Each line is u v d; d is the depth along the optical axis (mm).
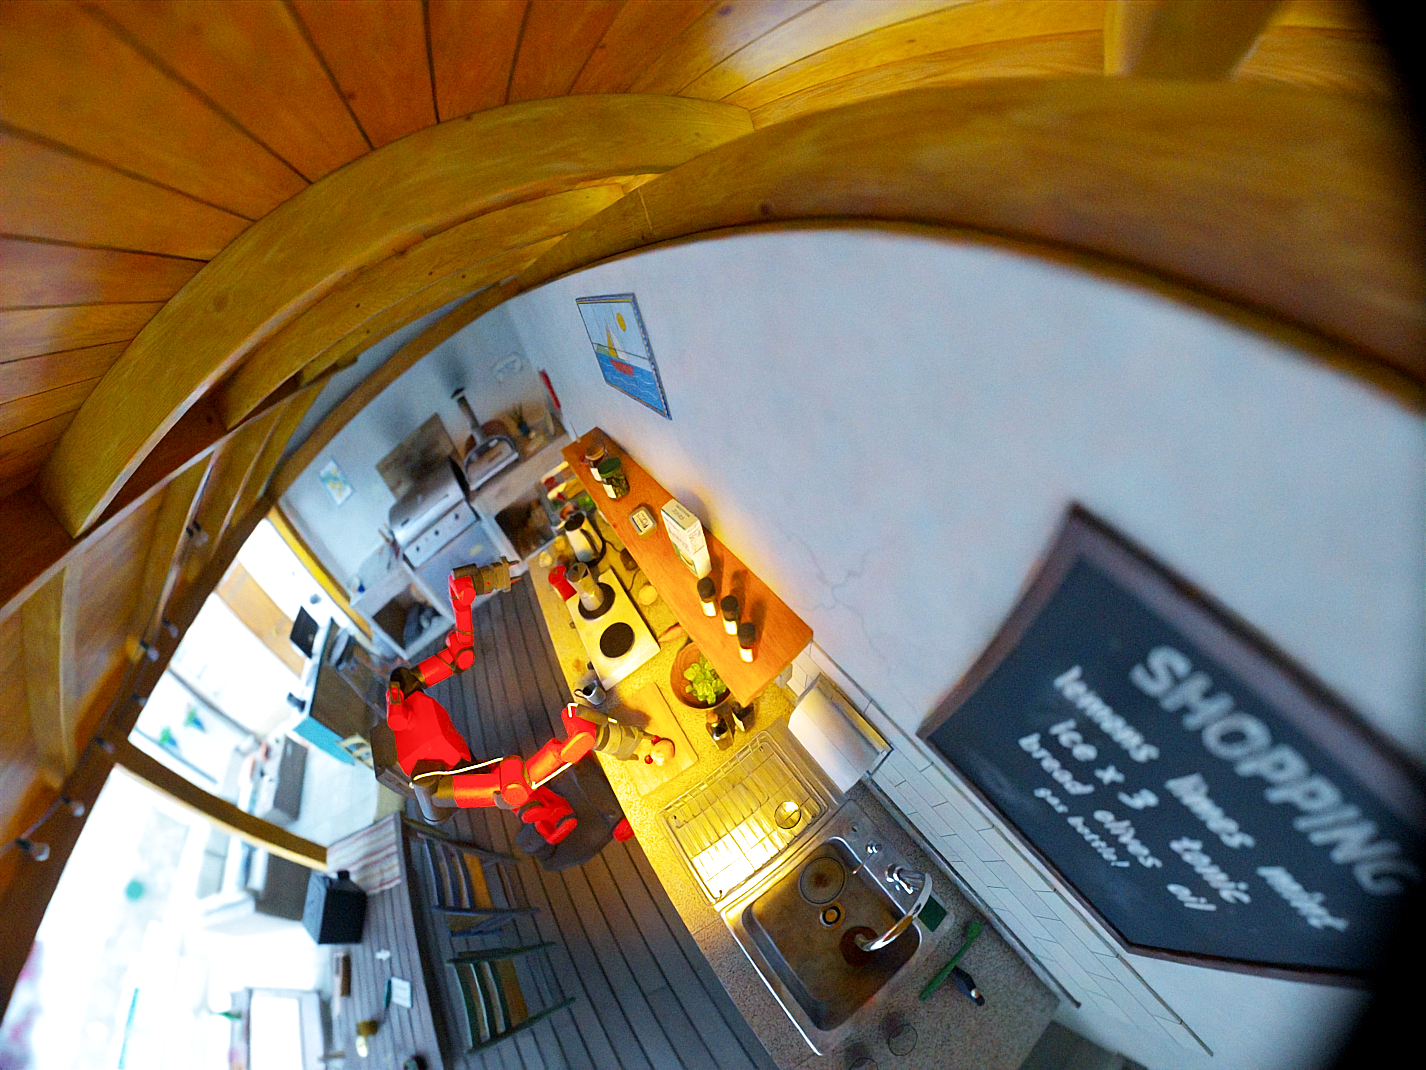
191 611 812
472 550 3035
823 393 392
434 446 3058
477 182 405
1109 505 99
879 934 451
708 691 1129
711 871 714
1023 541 193
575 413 2214
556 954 1005
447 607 3096
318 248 301
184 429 419
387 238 368
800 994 381
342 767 2125
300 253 284
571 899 1266
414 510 2710
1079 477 123
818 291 315
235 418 662
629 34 251
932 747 385
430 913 1159
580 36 237
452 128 333
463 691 2562
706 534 1026
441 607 3058
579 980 882
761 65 340
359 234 336
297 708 1716
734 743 997
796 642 705
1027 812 188
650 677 1278
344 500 2682
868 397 328
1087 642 122
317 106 132
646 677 1284
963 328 186
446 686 2643
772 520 670
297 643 2051
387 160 303
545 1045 574
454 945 1007
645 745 1069
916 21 132
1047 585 159
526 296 1808
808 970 458
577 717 844
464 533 2901
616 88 404
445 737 831
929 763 424
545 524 3669
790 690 992
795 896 659
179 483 520
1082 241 94
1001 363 165
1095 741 103
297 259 284
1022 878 183
